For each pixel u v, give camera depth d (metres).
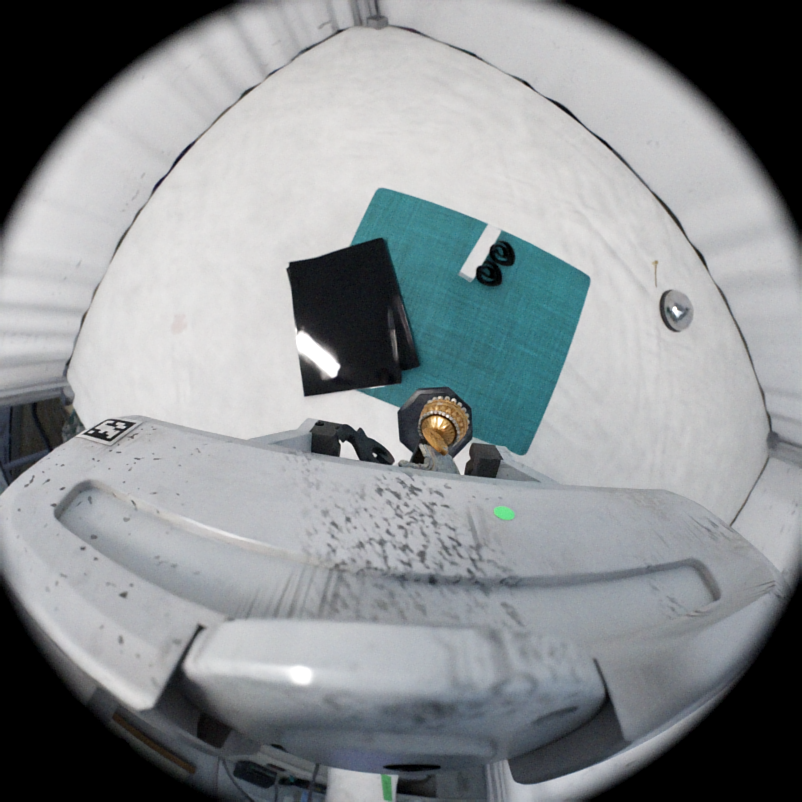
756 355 0.416
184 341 0.500
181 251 0.474
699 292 0.434
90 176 0.267
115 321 0.501
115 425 0.068
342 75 0.400
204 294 0.486
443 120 0.417
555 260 0.450
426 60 0.385
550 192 0.431
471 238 0.453
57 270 0.338
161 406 0.522
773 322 0.308
